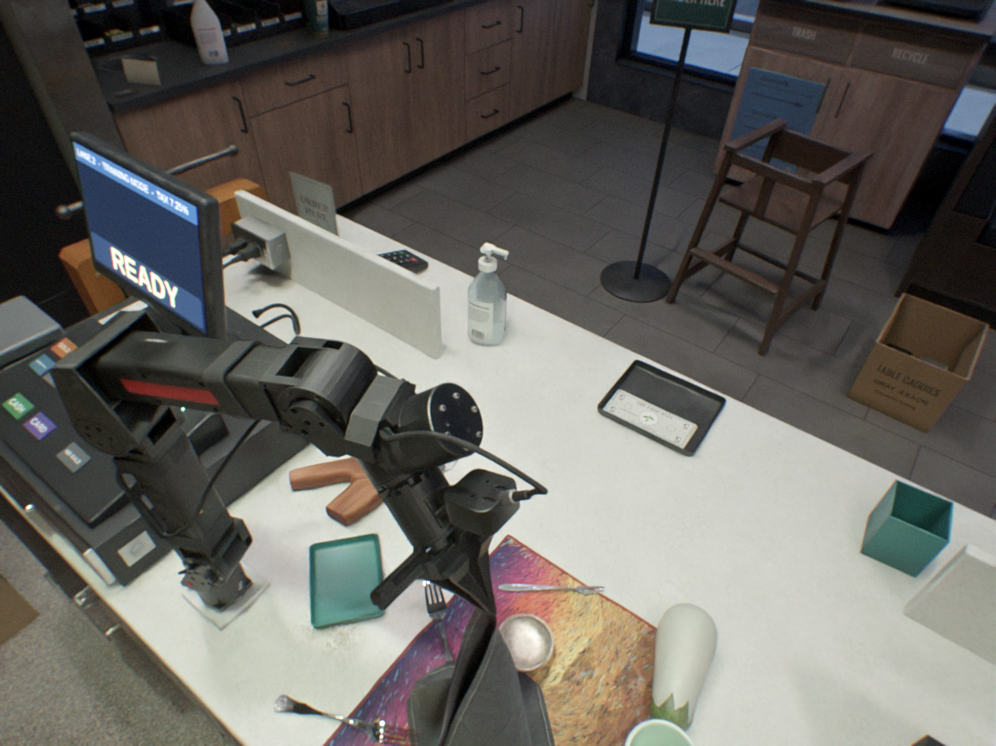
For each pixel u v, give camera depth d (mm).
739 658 851
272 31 2694
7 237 2057
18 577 1797
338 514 959
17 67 1886
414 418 492
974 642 857
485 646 671
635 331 2721
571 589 908
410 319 1235
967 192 2593
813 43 3110
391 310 1258
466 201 3482
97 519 834
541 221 3358
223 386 515
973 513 1040
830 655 859
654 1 2209
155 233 866
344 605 880
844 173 2267
